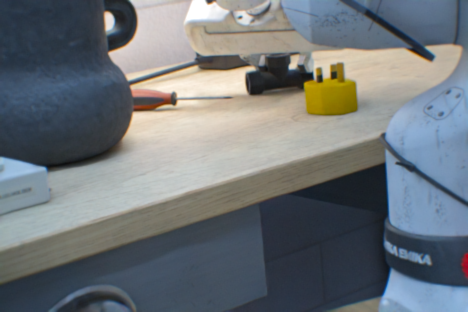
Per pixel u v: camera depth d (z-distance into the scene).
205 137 1.311
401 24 0.911
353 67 1.669
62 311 1.045
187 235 1.136
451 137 0.920
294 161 1.178
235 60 1.736
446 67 1.608
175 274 1.132
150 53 1.803
